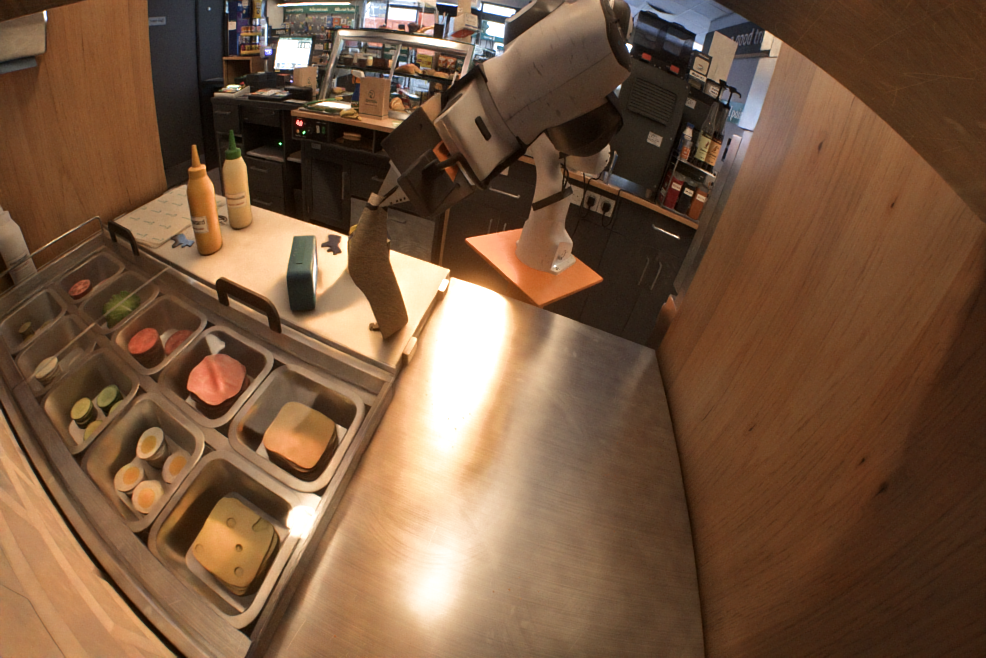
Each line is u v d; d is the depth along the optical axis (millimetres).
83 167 522
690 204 1545
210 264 603
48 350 376
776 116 395
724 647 256
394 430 460
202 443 364
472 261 2055
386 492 390
